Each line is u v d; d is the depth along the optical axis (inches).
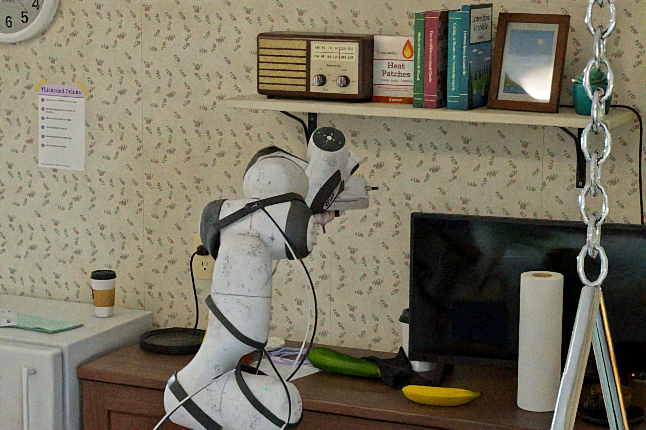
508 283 142.05
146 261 165.33
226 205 120.05
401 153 152.06
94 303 160.51
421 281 144.27
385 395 139.90
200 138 160.67
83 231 167.96
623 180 143.69
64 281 169.84
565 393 47.99
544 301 133.76
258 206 118.99
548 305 133.86
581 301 49.27
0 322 156.97
